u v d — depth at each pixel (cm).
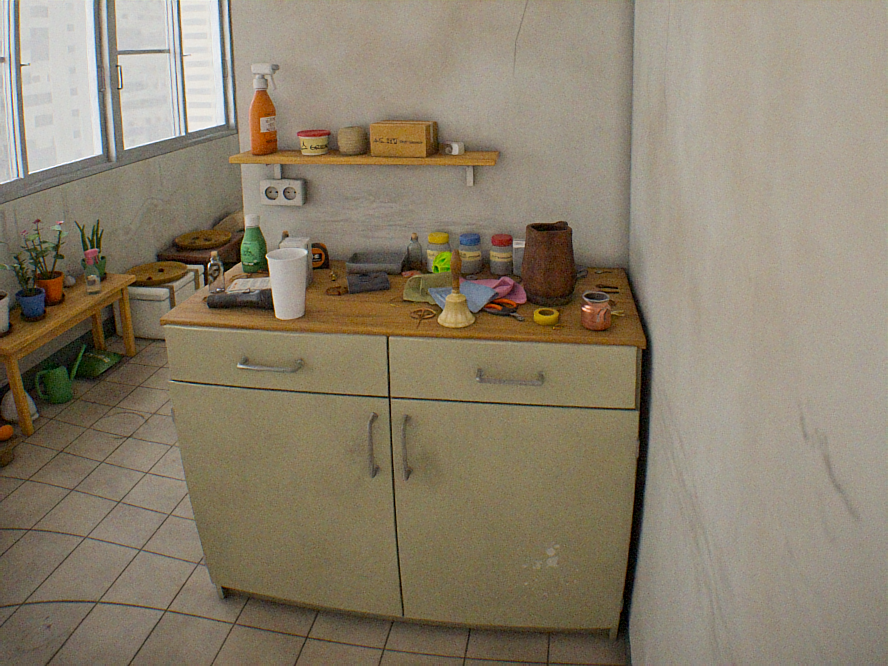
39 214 282.2
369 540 148.4
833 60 46.8
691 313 96.8
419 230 185.4
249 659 141.3
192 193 417.6
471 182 179.8
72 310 263.6
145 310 328.8
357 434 144.5
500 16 174.3
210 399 147.9
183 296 347.5
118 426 247.1
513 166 179.5
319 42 181.2
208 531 154.4
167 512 197.0
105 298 292.8
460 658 144.2
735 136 73.8
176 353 147.3
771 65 61.3
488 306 152.6
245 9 182.4
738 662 58.9
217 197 449.2
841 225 45.3
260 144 175.8
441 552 146.6
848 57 44.2
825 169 48.4
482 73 177.0
